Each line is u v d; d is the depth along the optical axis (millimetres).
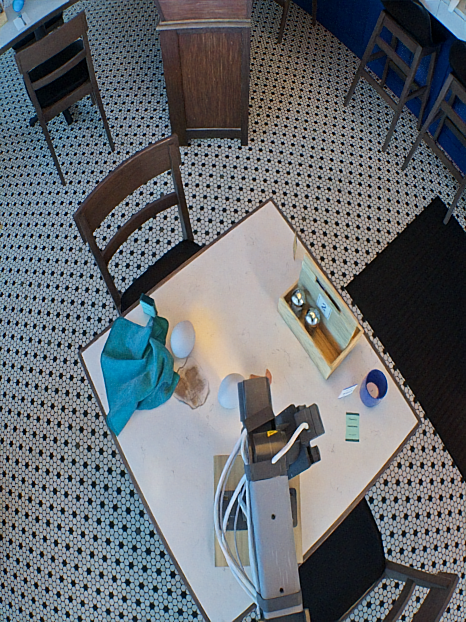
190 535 881
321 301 972
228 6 1586
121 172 1188
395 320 1895
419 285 1965
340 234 2068
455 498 1590
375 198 2161
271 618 520
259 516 564
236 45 1762
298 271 1121
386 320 1894
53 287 1951
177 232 2062
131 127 2341
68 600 1433
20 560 1474
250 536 602
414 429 966
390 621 908
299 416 665
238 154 2251
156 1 1540
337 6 2536
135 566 1507
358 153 2279
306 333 990
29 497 1581
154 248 2028
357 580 1095
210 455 948
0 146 2346
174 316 1072
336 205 2134
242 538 869
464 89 1698
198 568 854
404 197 2173
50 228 2081
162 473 930
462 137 2085
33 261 2008
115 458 1664
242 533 873
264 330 1060
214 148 2267
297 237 1162
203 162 2229
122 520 1573
